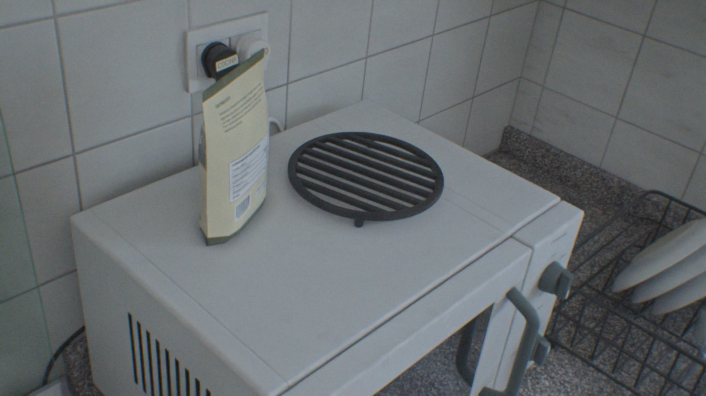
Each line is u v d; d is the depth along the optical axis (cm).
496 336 82.2
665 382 90.6
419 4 108.8
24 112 72.2
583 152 137.2
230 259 72.2
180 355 67.7
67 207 80.9
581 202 134.6
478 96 133.5
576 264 119.3
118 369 81.2
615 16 124.1
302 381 60.5
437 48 117.3
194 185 82.2
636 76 125.0
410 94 117.8
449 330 71.3
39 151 75.3
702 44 115.8
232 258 72.3
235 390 62.0
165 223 76.0
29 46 69.5
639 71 124.4
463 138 136.7
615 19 124.3
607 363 101.6
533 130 143.5
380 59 108.2
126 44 76.8
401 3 105.7
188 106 86.4
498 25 127.1
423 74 117.9
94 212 76.7
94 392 90.2
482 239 78.3
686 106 120.8
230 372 61.5
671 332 104.8
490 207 83.5
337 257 73.8
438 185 83.0
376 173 84.1
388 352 64.0
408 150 89.9
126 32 76.1
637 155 129.8
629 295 110.3
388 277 71.9
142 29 77.3
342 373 61.5
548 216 83.3
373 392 65.0
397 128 97.0
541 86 138.9
